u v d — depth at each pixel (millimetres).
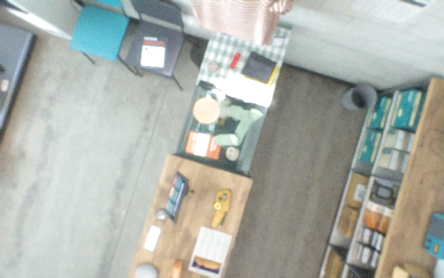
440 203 1754
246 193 1735
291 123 2672
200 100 1638
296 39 1987
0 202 2641
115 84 2683
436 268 1736
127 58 2238
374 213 2065
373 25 1496
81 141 2663
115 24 2254
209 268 1717
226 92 1727
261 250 2628
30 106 2674
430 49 1567
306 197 2647
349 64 2157
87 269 2619
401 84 2249
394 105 2198
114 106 2675
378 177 2086
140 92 2681
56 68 2688
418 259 1741
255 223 2637
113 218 2637
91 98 2678
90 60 2607
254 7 1138
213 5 1215
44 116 2671
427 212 1752
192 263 1718
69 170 2653
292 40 2026
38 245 2627
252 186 2650
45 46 2695
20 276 2616
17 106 2674
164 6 1918
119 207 2641
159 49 2229
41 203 2641
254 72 1703
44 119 2670
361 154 2502
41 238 2629
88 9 2260
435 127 1771
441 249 1599
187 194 1734
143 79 2685
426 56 1661
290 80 2687
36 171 2652
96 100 2677
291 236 2633
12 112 2672
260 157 2660
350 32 1649
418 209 1753
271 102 2679
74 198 2643
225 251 1721
